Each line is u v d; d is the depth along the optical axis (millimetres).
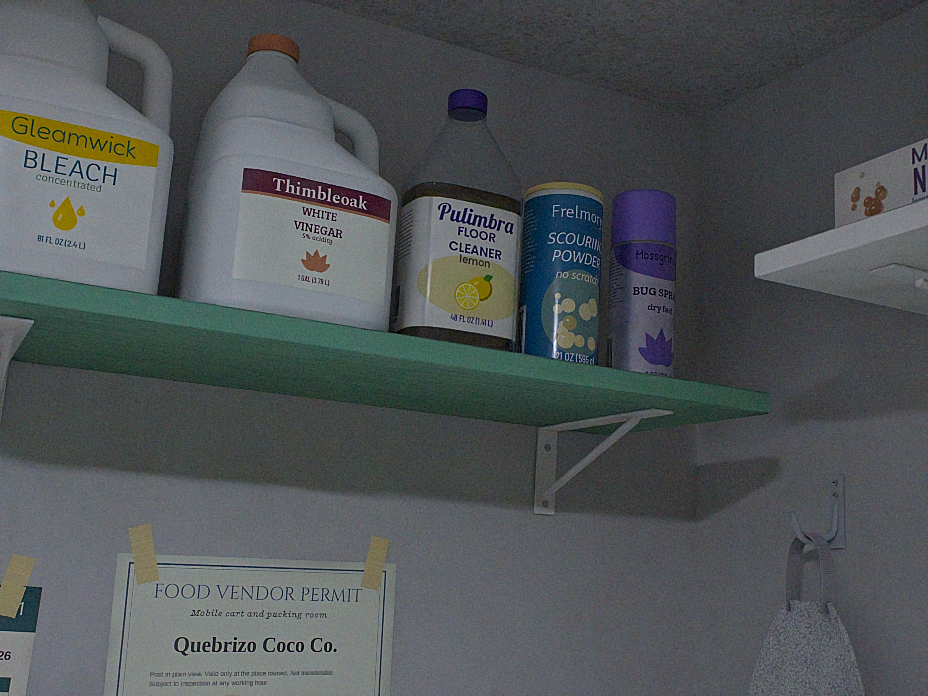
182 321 732
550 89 1211
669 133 1282
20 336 785
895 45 1050
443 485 1079
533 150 1189
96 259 766
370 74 1110
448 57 1156
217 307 745
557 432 1149
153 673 927
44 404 920
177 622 942
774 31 1095
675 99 1264
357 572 1024
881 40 1067
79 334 781
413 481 1065
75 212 764
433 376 869
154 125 806
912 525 954
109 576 923
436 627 1053
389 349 799
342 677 1002
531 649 1097
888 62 1055
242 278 794
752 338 1174
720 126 1275
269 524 993
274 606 983
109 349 833
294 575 996
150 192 795
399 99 1121
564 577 1127
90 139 776
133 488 943
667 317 1023
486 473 1103
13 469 901
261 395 1007
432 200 927
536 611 1106
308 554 1005
